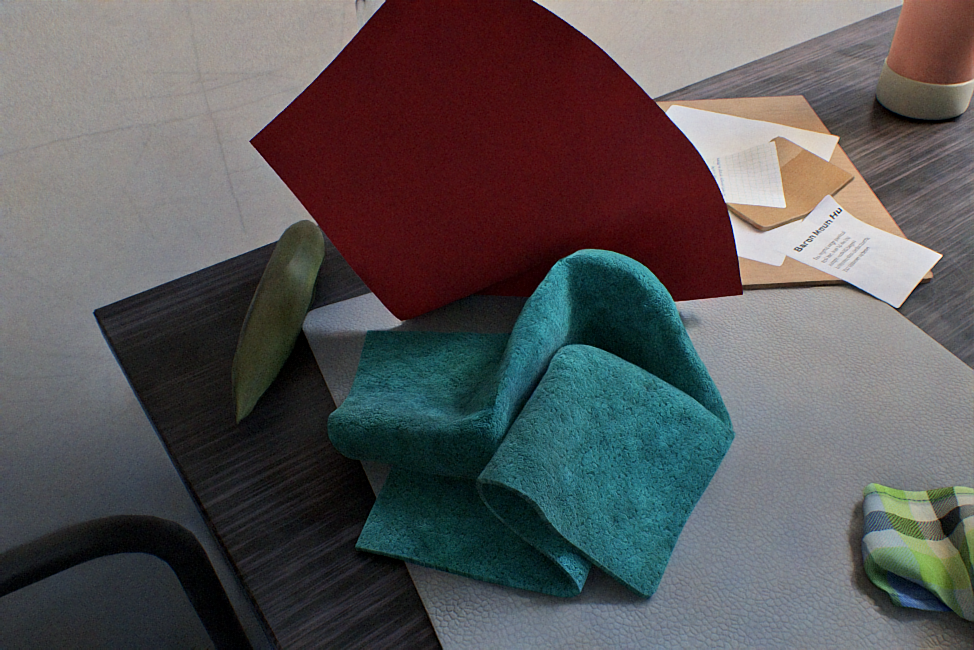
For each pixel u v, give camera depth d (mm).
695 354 472
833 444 471
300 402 511
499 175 520
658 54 856
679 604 400
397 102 529
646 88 872
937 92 731
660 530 424
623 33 812
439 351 532
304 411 505
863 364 518
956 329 544
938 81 726
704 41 885
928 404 492
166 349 551
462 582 412
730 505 442
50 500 715
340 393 512
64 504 726
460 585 411
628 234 573
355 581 417
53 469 701
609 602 401
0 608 745
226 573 894
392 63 521
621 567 404
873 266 586
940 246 612
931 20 702
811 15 967
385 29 513
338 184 546
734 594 403
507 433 422
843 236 615
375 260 545
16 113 542
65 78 548
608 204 520
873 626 388
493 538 426
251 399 490
